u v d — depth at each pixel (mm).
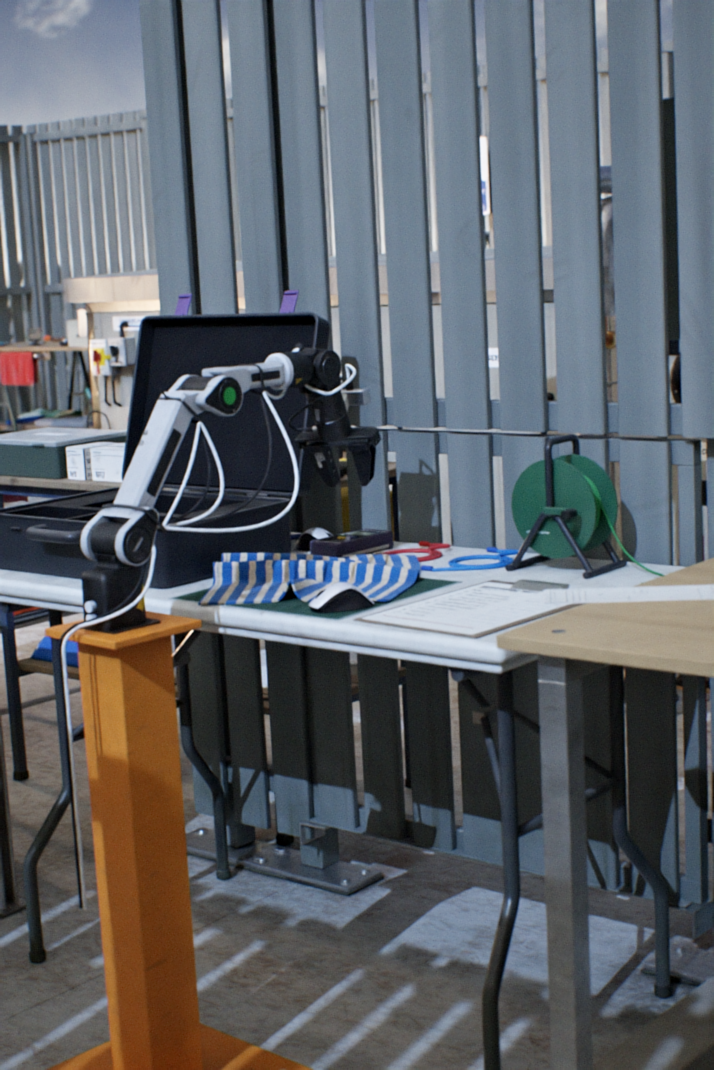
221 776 3605
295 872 3522
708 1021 2462
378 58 3040
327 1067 2706
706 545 4890
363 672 3301
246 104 3257
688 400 2757
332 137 3136
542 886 3420
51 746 4593
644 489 2836
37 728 4779
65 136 11022
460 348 3029
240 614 2618
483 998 2484
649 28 2693
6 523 3041
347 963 3099
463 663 2369
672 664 1954
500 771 2515
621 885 3016
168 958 2576
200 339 3275
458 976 3019
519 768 3097
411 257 3066
